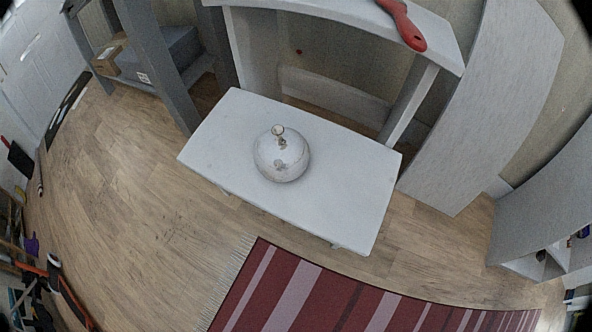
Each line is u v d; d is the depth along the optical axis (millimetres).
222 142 425
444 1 246
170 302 499
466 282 488
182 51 544
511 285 415
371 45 474
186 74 591
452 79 409
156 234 588
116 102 848
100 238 564
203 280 538
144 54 358
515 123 272
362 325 472
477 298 446
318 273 544
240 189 385
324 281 535
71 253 509
